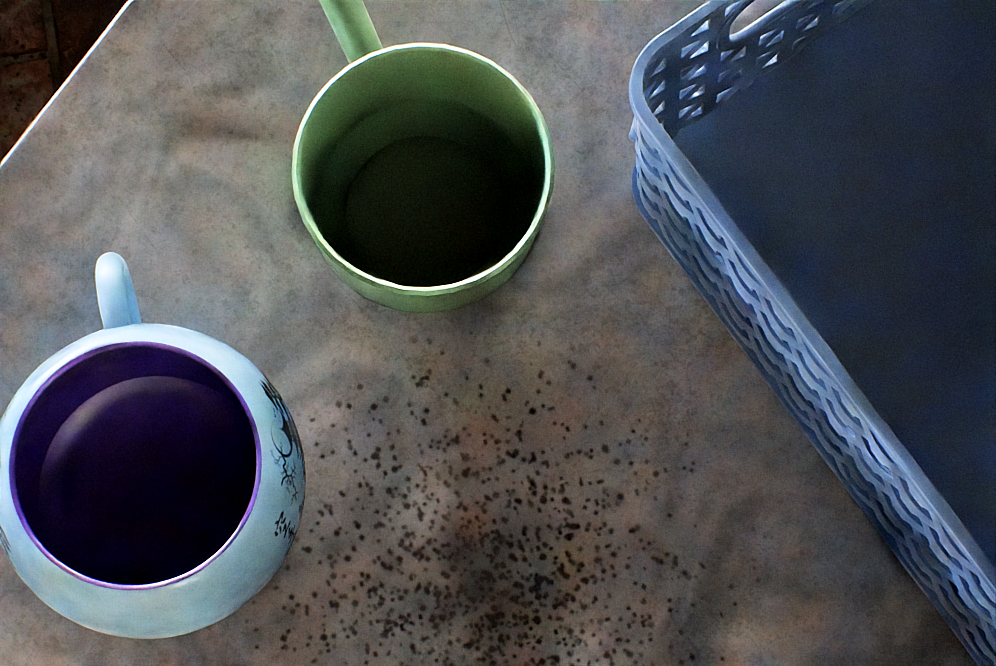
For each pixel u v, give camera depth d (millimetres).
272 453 879
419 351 950
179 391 938
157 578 925
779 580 933
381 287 892
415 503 938
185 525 929
